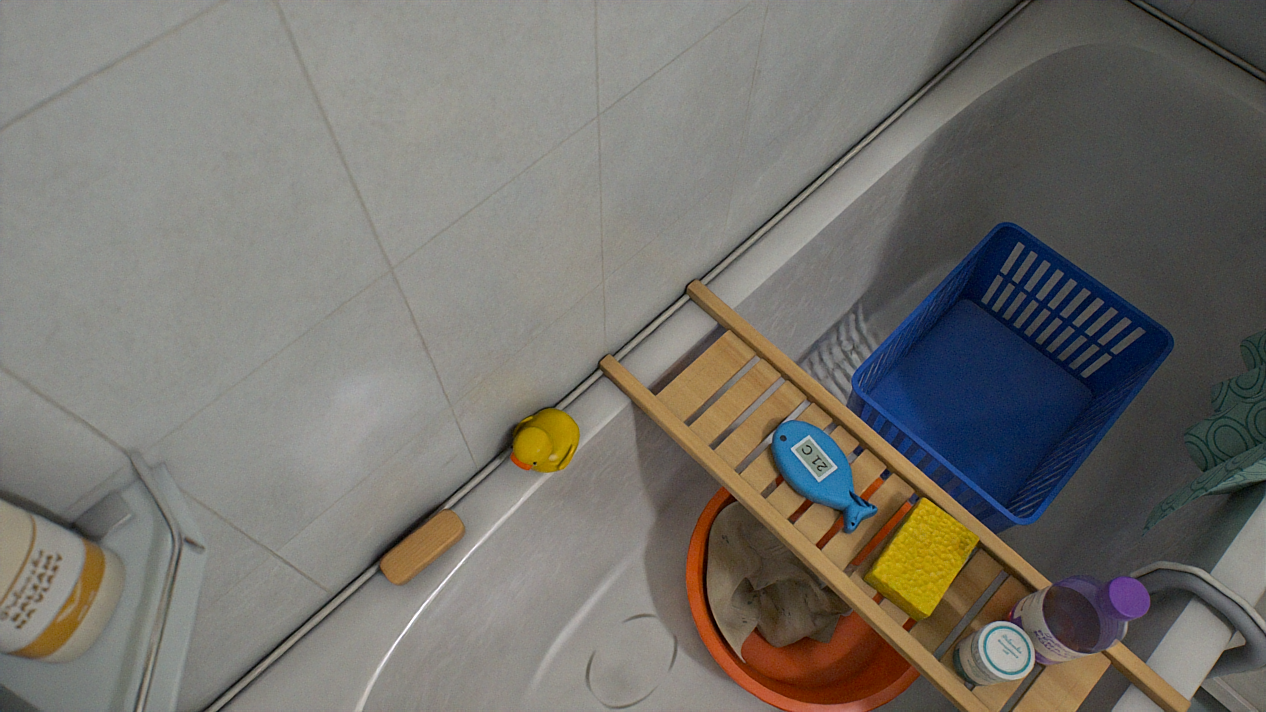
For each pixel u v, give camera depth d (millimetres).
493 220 677
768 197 1113
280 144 471
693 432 1017
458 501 1002
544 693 1286
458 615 1041
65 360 463
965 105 1274
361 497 835
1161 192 1439
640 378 1071
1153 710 910
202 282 498
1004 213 1595
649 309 1070
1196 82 1312
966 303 1587
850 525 957
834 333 1518
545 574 1221
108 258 440
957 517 976
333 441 725
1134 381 1328
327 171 511
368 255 592
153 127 409
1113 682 956
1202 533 1077
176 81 402
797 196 1190
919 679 1304
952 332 1560
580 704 1283
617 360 1078
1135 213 1485
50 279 423
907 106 1261
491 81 564
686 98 774
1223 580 971
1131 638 1007
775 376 1061
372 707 921
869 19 961
